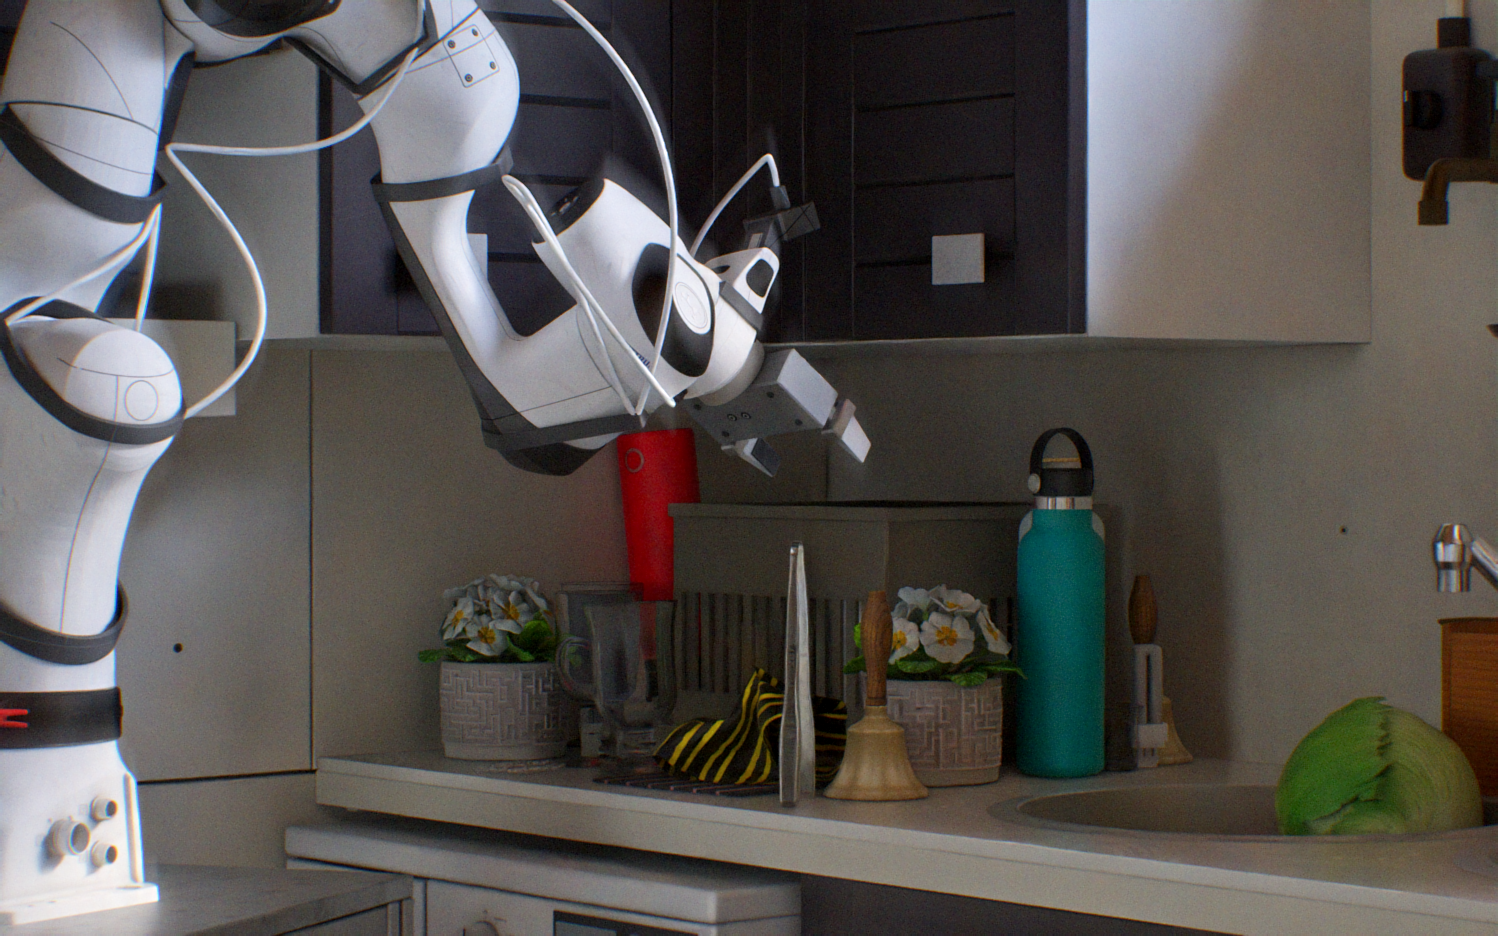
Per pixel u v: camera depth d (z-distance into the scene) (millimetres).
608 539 3386
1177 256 2870
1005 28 2851
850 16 2994
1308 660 3072
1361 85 3010
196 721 3104
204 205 2922
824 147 3020
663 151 2508
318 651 3183
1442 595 2959
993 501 3373
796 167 3048
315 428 3181
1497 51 2914
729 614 3214
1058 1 2804
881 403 3495
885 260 2965
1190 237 2880
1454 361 2949
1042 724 2975
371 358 3218
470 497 3286
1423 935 2213
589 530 3372
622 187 2957
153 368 2384
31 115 2438
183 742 3096
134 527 3066
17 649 2406
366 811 3215
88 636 2415
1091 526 3000
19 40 2466
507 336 2649
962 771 2901
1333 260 2988
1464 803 2702
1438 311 2962
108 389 2359
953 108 2898
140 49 2464
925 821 2638
